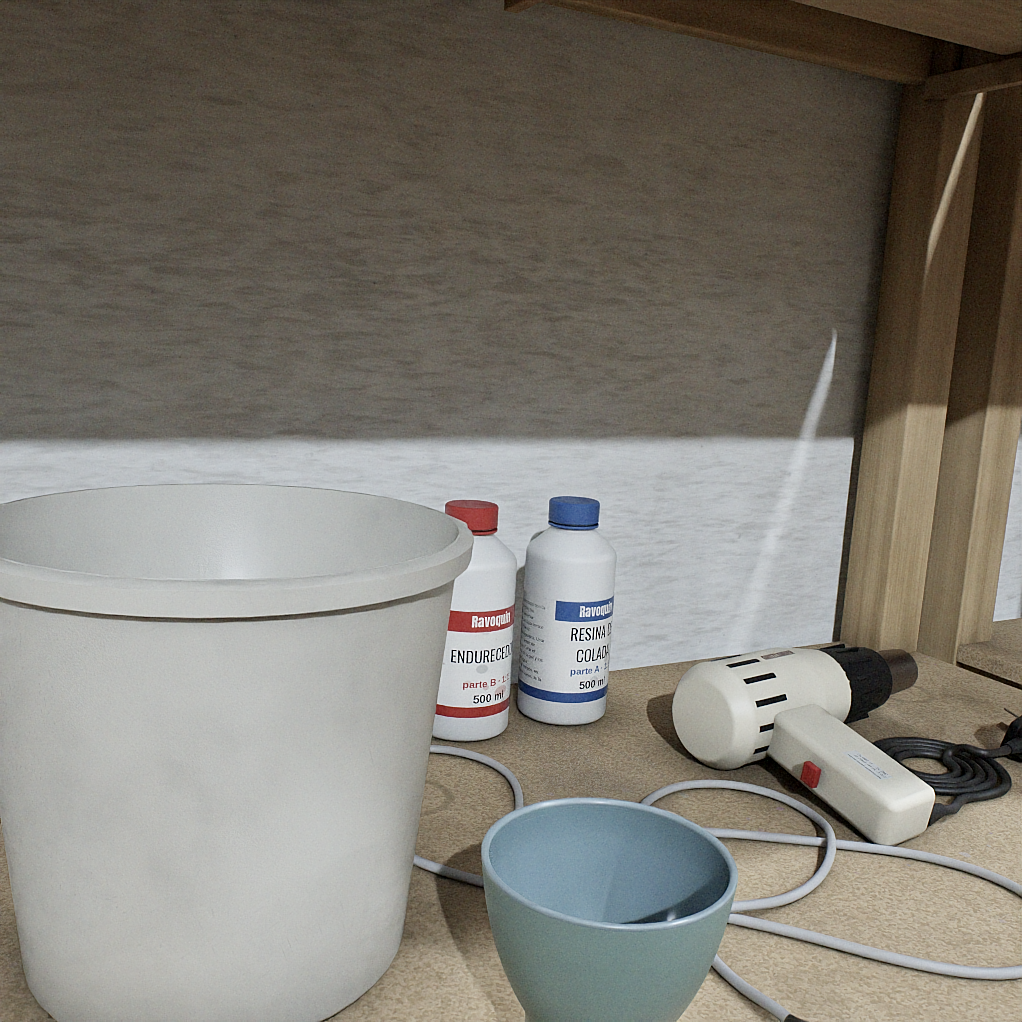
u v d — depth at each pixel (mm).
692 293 949
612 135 882
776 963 520
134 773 396
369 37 771
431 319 834
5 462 708
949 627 1105
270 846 414
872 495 1044
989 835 670
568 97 856
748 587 1045
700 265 948
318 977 446
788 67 954
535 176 855
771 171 966
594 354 912
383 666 426
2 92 669
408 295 822
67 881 417
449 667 759
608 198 891
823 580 1093
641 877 416
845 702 782
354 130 779
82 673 388
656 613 996
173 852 405
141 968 419
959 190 980
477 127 824
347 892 444
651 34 882
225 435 774
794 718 723
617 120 881
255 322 770
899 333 1008
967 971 515
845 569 1106
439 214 822
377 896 463
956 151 969
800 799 708
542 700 811
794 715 728
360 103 777
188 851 405
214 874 410
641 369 938
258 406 782
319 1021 454
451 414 858
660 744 789
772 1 867
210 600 373
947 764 771
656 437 959
